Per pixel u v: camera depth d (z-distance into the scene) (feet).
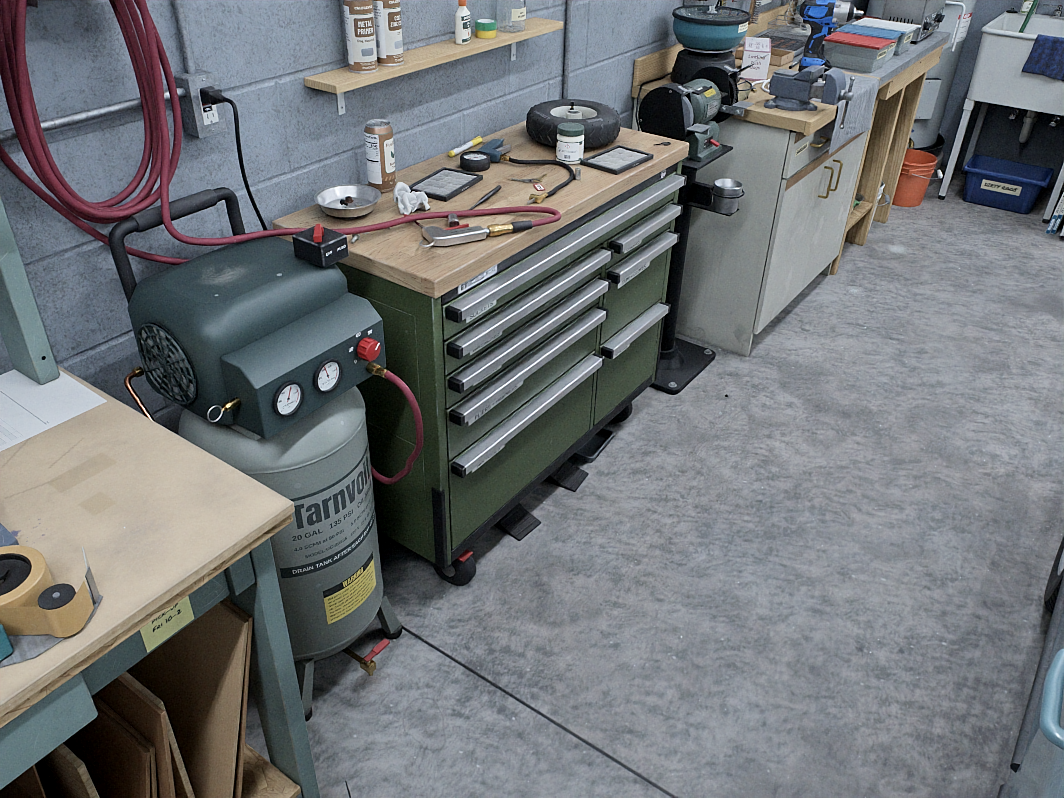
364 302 5.370
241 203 6.148
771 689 6.766
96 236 5.202
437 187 6.845
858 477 8.935
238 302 4.903
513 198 6.769
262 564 4.326
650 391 10.160
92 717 3.685
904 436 9.537
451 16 7.228
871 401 10.087
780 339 11.216
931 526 8.347
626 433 9.473
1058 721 3.310
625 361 8.598
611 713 6.557
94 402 4.850
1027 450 9.375
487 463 7.037
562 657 6.976
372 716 6.491
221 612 4.629
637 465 9.019
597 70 9.334
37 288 5.162
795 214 10.214
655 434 9.469
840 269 12.958
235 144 5.941
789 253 10.557
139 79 5.087
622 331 8.286
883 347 11.105
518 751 6.278
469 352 6.264
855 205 12.706
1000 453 9.321
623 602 7.470
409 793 5.996
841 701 6.689
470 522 7.144
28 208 4.959
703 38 9.488
